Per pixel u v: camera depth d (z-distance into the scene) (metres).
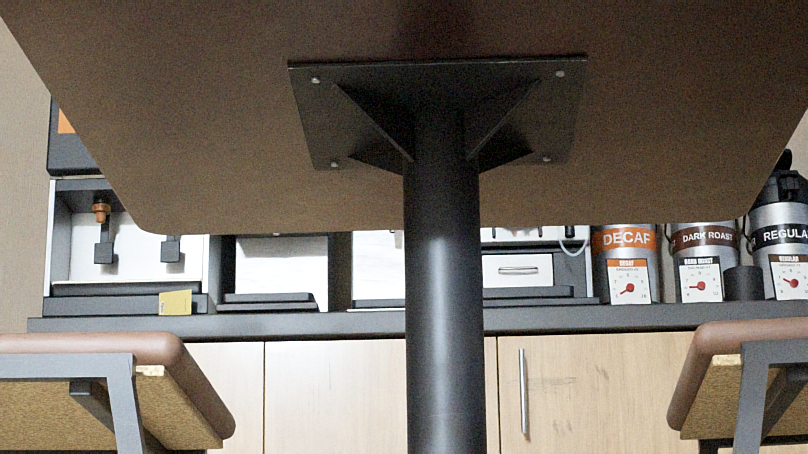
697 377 1.339
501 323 2.989
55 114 3.222
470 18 1.298
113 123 1.518
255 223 1.841
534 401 2.962
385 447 2.946
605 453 2.926
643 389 2.960
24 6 1.256
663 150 1.616
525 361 2.987
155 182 1.692
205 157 1.617
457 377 1.397
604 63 1.393
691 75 1.421
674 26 1.316
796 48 1.361
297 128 1.541
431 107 1.477
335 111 1.485
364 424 2.961
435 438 1.380
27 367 1.228
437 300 1.418
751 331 1.249
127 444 1.206
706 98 1.476
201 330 3.008
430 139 1.467
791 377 1.230
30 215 3.797
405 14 1.289
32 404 1.369
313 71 1.390
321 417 2.969
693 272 3.082
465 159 1.468
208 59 1.372
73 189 3.215
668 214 1.830
